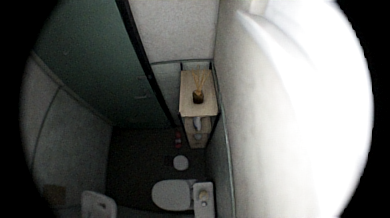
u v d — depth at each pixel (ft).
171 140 6.055
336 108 0.269
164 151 5.767
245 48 0.956
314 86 0.320
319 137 0.249
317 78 0.346
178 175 5.183
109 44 1.836
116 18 1.401
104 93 3.278
